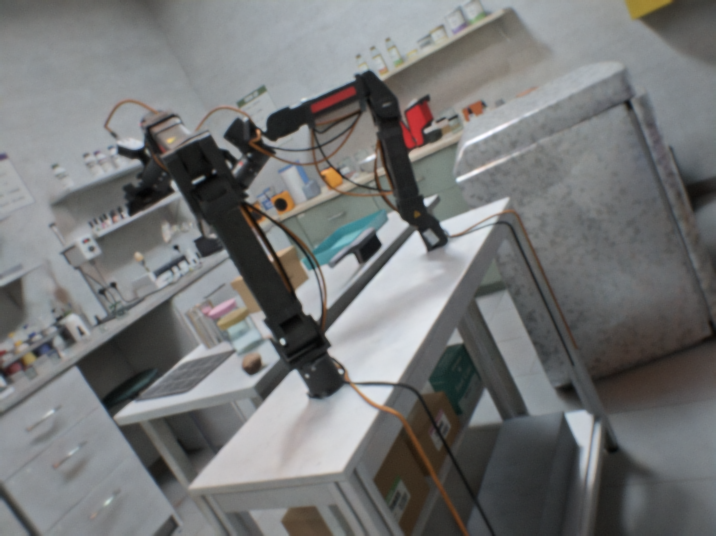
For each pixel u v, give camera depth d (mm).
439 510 1871
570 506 1417
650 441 1695
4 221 2934
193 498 1423
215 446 3240
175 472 1406
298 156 4150
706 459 1533
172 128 1014
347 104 1356
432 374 1847
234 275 3249
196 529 2500
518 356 2534
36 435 2201
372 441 787
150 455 3221
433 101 3565
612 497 1575
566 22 3071
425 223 1413
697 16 2811
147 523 2453
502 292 3276
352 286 1436
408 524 1449
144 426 1375
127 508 2403
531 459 1487
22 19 3316
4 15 3231
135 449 3161
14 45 3233
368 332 1129
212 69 4142
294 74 3885
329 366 947
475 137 1933
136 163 3405
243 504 841
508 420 1692
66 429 2297
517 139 1866
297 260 1706
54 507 2179
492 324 2958
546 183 1881
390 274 1435
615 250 1911
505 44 3248
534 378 2312
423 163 3118
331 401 919
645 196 1838
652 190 1828
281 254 1659
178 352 3021
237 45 3973
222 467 889
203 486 862
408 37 3461
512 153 1881
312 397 963
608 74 1784
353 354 1060
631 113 1780
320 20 3646
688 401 1767
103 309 3055
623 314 1977
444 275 1224
